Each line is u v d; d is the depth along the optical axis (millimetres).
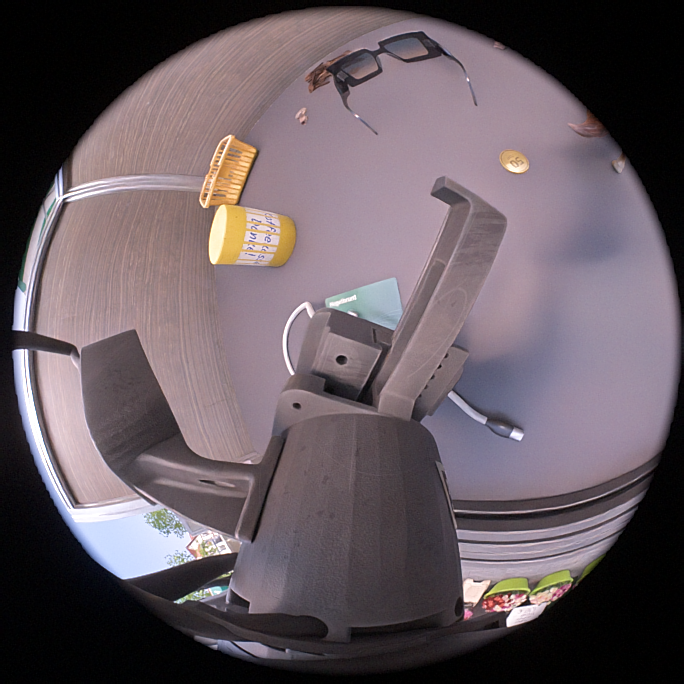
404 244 156
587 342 73
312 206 216
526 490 101
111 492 147
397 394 53
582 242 63
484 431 132
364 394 69
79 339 180
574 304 78
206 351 455
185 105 132
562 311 85
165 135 186
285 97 225
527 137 58
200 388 425
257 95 213
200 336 448
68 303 146
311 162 206
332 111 166
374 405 55
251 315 350
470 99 69
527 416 108
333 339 54
